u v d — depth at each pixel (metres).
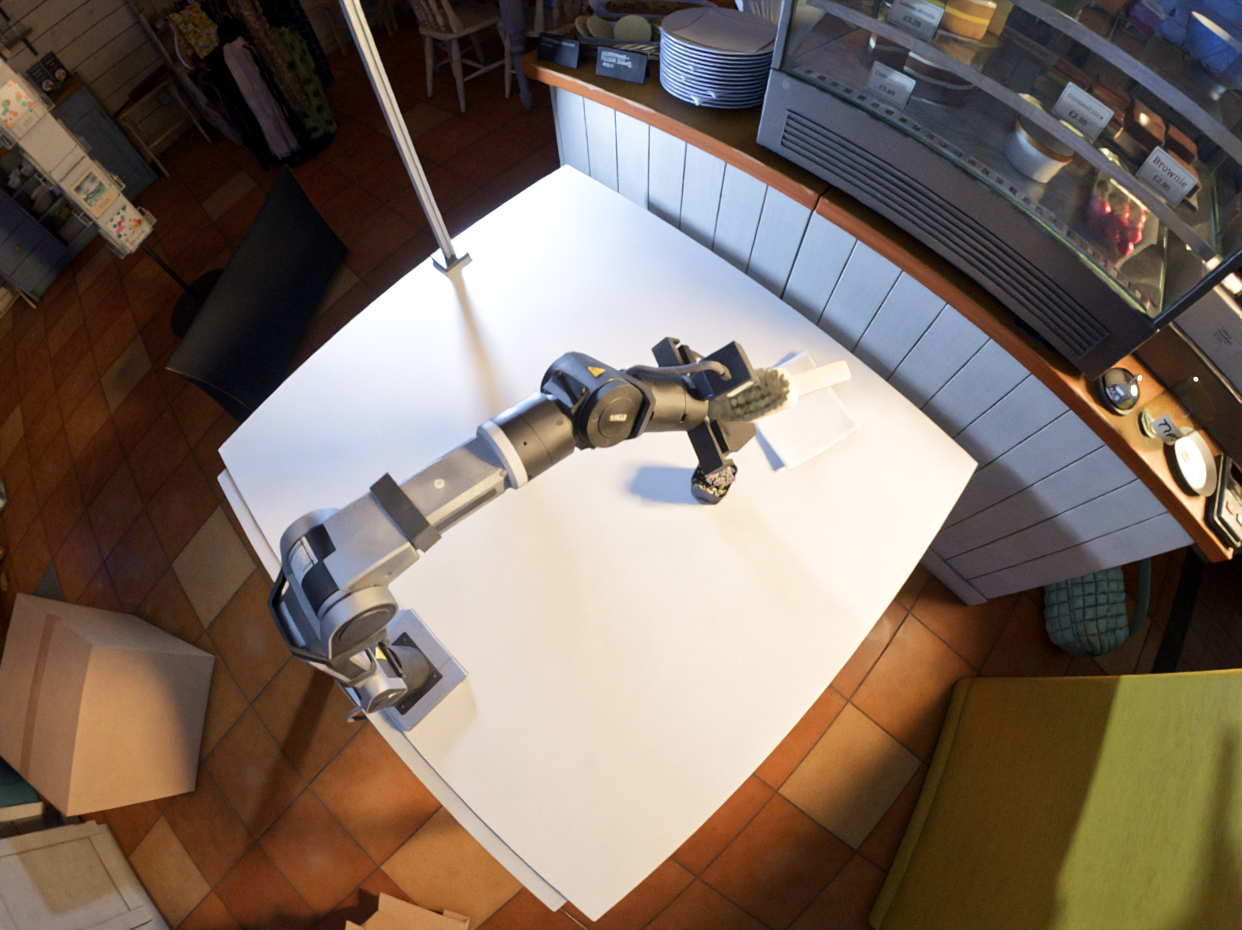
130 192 2.262
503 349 0.872
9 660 0.835
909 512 0.763
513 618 0.719
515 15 1.730
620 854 0.600
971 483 1.053
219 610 1.418
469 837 1.204
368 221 1.998
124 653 0.980
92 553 1.477
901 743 1.274
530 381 0.849
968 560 1.264
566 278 0.924
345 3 0.437
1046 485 0.867
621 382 0.405
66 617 0.956
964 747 1.123
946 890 0.875
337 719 1.313
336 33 2.509
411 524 0.345
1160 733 0.563
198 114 2.531
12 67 1.286
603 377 0.406
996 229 0.588
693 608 0.721
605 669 0.694
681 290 0.910
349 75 2.571
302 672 1.359
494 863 1.178
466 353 0.871
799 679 0.682
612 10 0.950
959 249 0.659
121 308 1.939
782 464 0.794
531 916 1.121
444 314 0.903
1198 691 0.520
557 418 0.390
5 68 0.643
